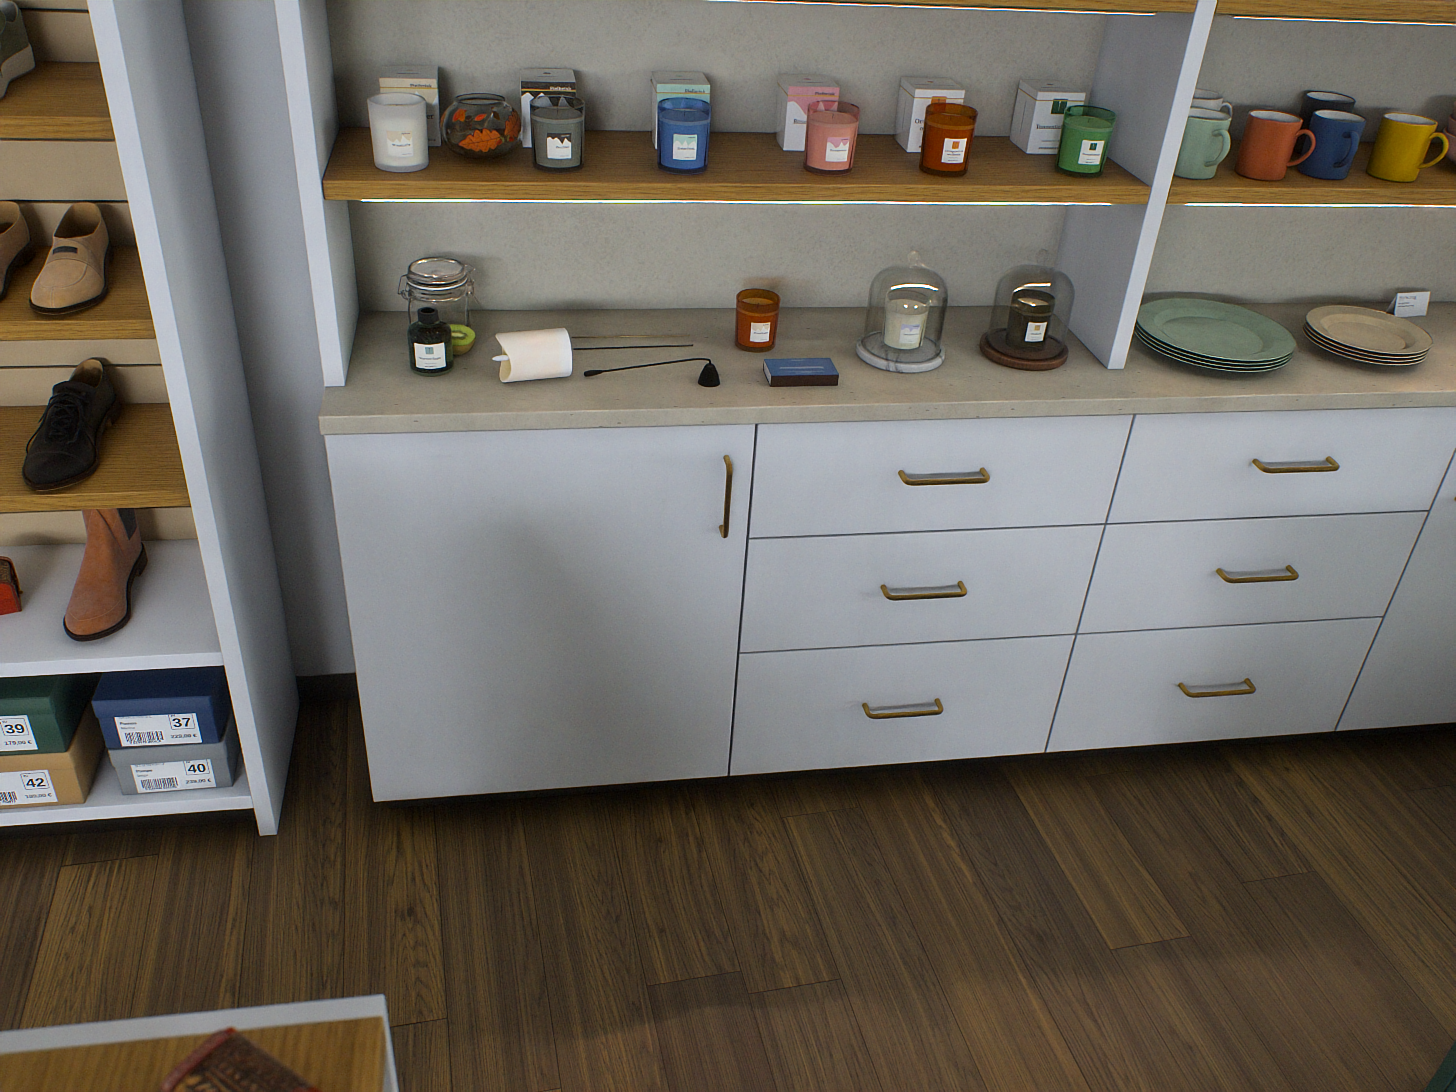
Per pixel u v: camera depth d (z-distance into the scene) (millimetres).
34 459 1901
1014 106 2123
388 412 1836
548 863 2259
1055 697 2390
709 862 2284
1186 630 2349
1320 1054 2018
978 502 2105
